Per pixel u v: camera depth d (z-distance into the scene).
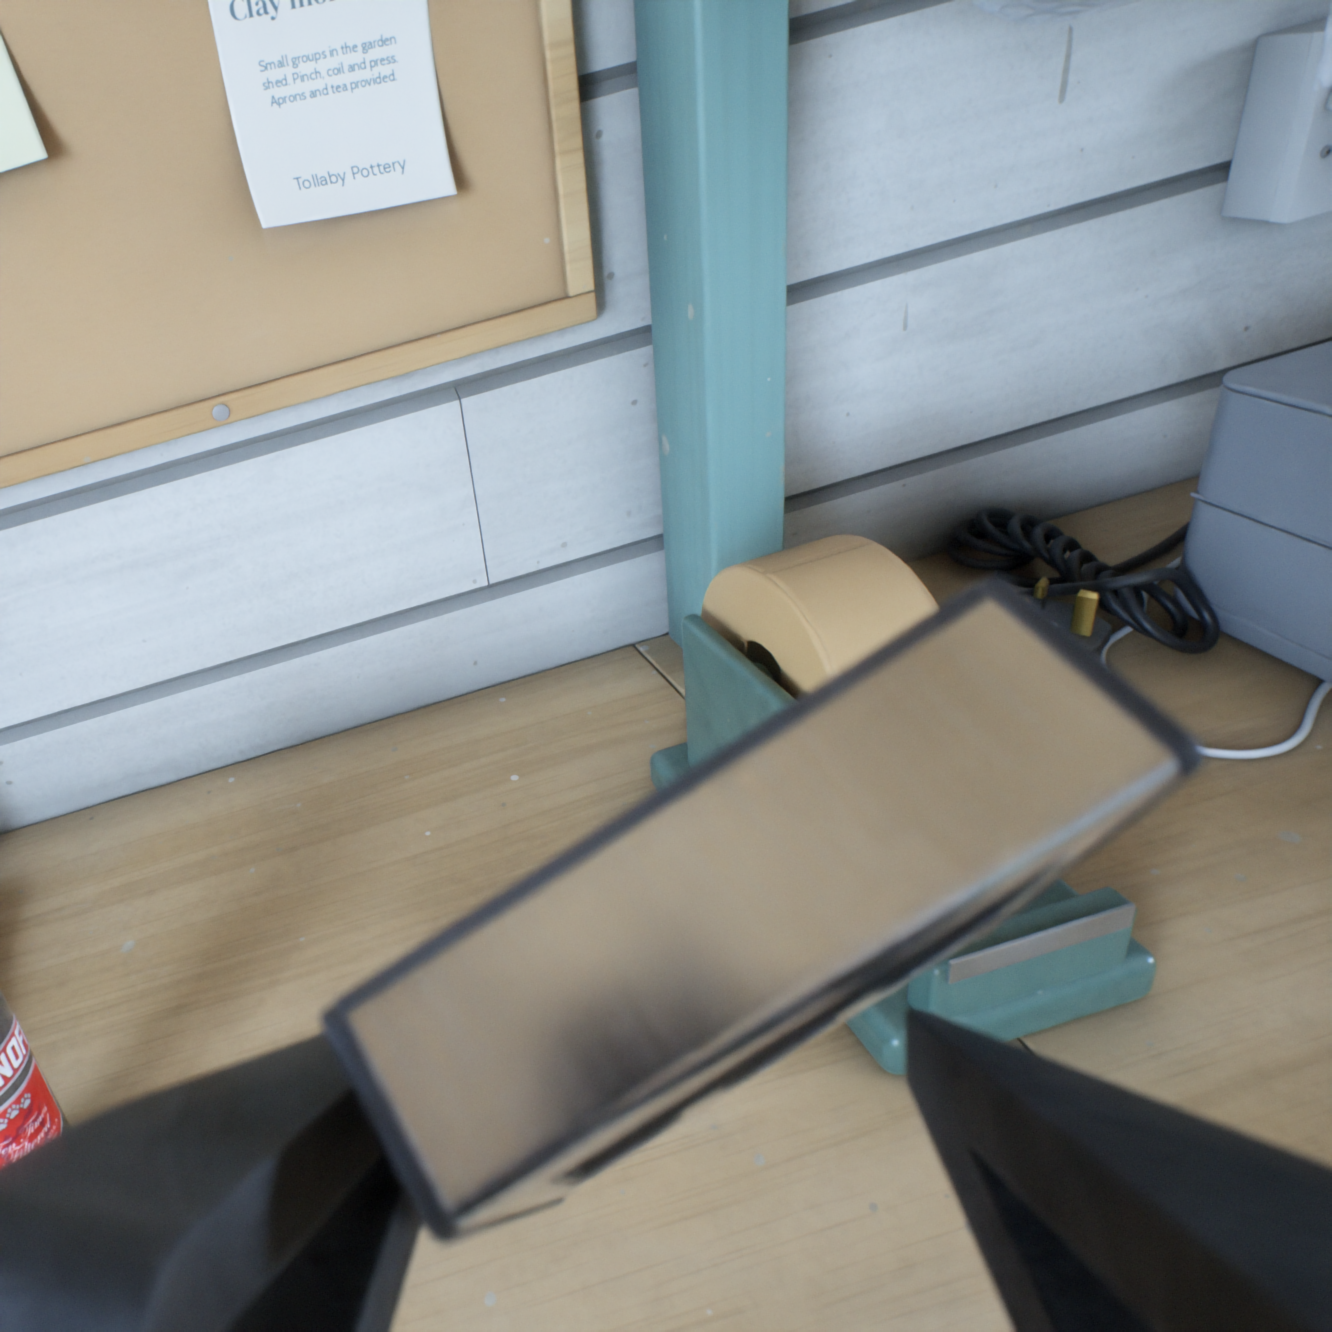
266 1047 0.428
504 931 0.086
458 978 0.085
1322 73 0.488
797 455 0.578
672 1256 0.325
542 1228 0.341
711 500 0.510
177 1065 0.430
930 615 0.085
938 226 0.528
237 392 0.487
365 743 0.591
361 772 0.569
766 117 0.425
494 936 0.086
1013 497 0.618
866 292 0.538
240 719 0.594
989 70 0.495
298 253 0.466
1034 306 0.560
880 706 0.083
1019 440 0.602
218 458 0.522
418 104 0.443
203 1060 0.430
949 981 0.333
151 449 0.509
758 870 0.081
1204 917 0.382
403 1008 0.086
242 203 0.452
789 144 0.494
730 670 0.407
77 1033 0.457
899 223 0.523
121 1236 0.072
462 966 0.086
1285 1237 0.066
